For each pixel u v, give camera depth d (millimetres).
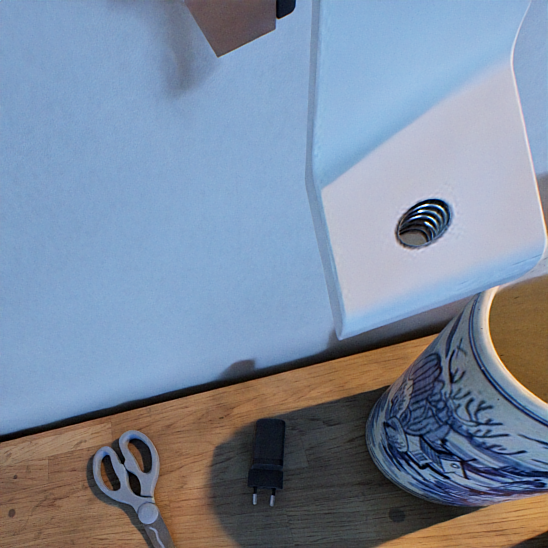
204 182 176
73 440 401
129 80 136
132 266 219
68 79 133
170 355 319
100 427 395
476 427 178
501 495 216
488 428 172
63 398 373
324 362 336
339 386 324
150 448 352
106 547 347
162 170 168
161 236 202
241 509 317
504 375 153
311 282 251
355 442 304
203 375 361
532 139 174
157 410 378
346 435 308
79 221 187
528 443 161
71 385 350
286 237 212
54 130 148
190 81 138
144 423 378
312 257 229
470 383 170
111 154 159
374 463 294
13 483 409
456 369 178
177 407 371
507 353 250
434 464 224
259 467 289
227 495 325
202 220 195
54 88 135
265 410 339
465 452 196
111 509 358
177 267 224
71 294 236
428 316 307
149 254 212
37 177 165
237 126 154
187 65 133
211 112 148
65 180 167
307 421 323
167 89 140
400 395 239
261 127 156
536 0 128
